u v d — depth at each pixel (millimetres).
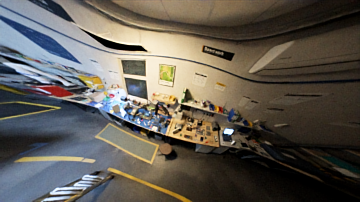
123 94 2529
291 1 802
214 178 1763
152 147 2300
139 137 2471
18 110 2682
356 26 885
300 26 878
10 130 2266
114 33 1371
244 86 1407
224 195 1597
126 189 1462
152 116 2255
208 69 1447
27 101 2964
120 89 2408
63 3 1402
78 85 2675
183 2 701
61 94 2289
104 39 1238
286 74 1112
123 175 1594
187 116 2438
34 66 2712
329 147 1901
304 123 1672
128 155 1951
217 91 1692
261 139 2113
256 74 1147
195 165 2016
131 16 1163
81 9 1352
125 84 2326
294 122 1691
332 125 1620
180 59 1462
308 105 1440
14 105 2809
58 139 2076
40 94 2987
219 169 1932
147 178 1620
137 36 1299
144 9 967
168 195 1460
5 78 2397
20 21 1846
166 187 1542
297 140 2004
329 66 1028
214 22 909
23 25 1880
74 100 2248
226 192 1632
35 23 1770
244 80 1335
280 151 1780
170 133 1940
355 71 1170
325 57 966
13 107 2753
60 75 2665
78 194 1153
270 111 1610
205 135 2001
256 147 1804
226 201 1555
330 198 2118
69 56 2051
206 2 671
